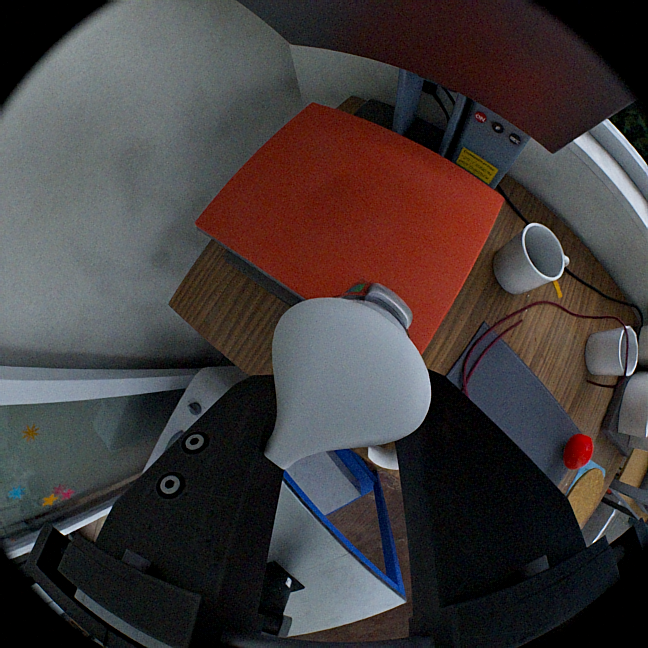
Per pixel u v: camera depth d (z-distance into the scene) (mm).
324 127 295
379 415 57
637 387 241
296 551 356
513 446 51
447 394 73
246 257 283
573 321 342
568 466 272
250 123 490
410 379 57
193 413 643
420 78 264
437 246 263
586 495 279
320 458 870
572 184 289
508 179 383
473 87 140
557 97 77
